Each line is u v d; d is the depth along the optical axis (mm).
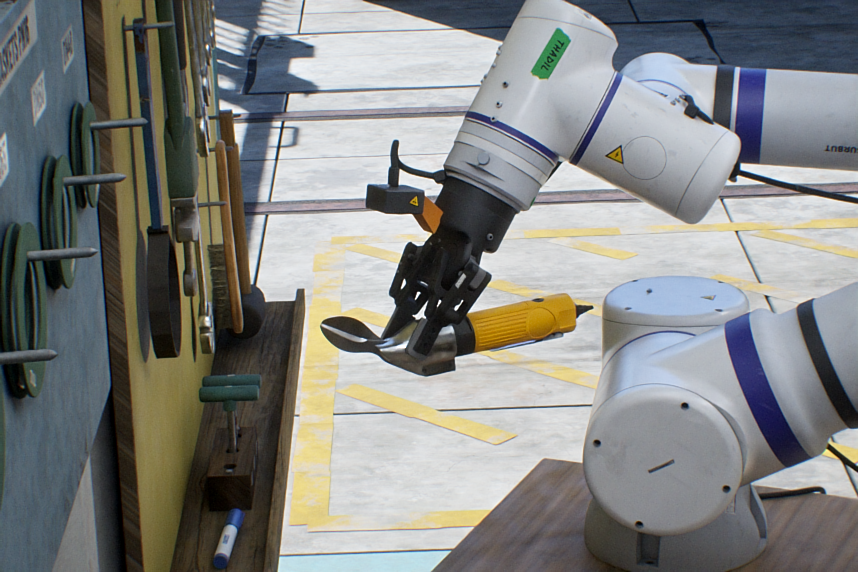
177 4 2837
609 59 2356
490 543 2692
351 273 5784
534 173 2330
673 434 2366
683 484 2381
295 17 8647
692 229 6040
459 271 2329
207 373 3331
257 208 6327
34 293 1864
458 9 8696
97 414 2199
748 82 2457
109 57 2374
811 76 2462
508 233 6054
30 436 1822
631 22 8393
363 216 6238
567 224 6116
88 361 2152
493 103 2327
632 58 7865
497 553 2666
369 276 5758
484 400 4951
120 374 2448
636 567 2602
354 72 7793
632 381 2397
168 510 2769
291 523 4385
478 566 2635
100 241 2445
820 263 5750
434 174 2352
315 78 7729
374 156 6808
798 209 6182
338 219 6219
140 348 2549
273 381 3353
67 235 2050
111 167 2381
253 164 6758
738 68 2480
